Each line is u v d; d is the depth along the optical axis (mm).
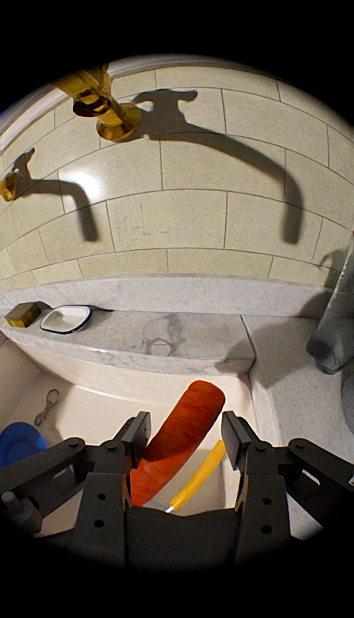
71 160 92
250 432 55
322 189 76
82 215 147
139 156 98
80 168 103
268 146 67
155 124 69
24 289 224
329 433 55
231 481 110
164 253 178
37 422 208
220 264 178
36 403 248
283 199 106
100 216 149
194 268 187
